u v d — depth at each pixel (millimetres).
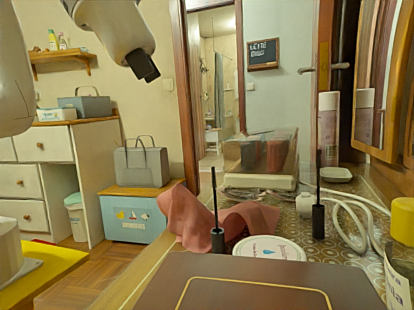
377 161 703
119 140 2177
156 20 1922
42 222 1962
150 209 1774
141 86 2064
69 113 1768
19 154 1896
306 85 3085
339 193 544
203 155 4606
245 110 3358
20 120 453
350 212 446
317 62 867
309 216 445
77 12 263
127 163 1895
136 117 2133
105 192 1860
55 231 2002
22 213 2004
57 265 448
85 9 259
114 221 1890
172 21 1881
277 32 3073
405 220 219
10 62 449
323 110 723
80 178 1798
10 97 445
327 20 838
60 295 1467
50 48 2255
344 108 1392
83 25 294
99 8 255
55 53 2044
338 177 614
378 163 695
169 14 1884
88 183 1863
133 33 262
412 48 607
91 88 2210
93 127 1910
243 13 3148
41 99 2395
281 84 3166
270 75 3185
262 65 3180
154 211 1767
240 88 3310
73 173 2150
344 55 1416
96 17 259
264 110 3285
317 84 879
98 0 253
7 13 441
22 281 421
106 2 254
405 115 618
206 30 6406
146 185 1878
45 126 1777
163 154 1857
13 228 426
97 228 1946
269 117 3282
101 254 1815
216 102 5804
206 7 3282
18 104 450
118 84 2124
